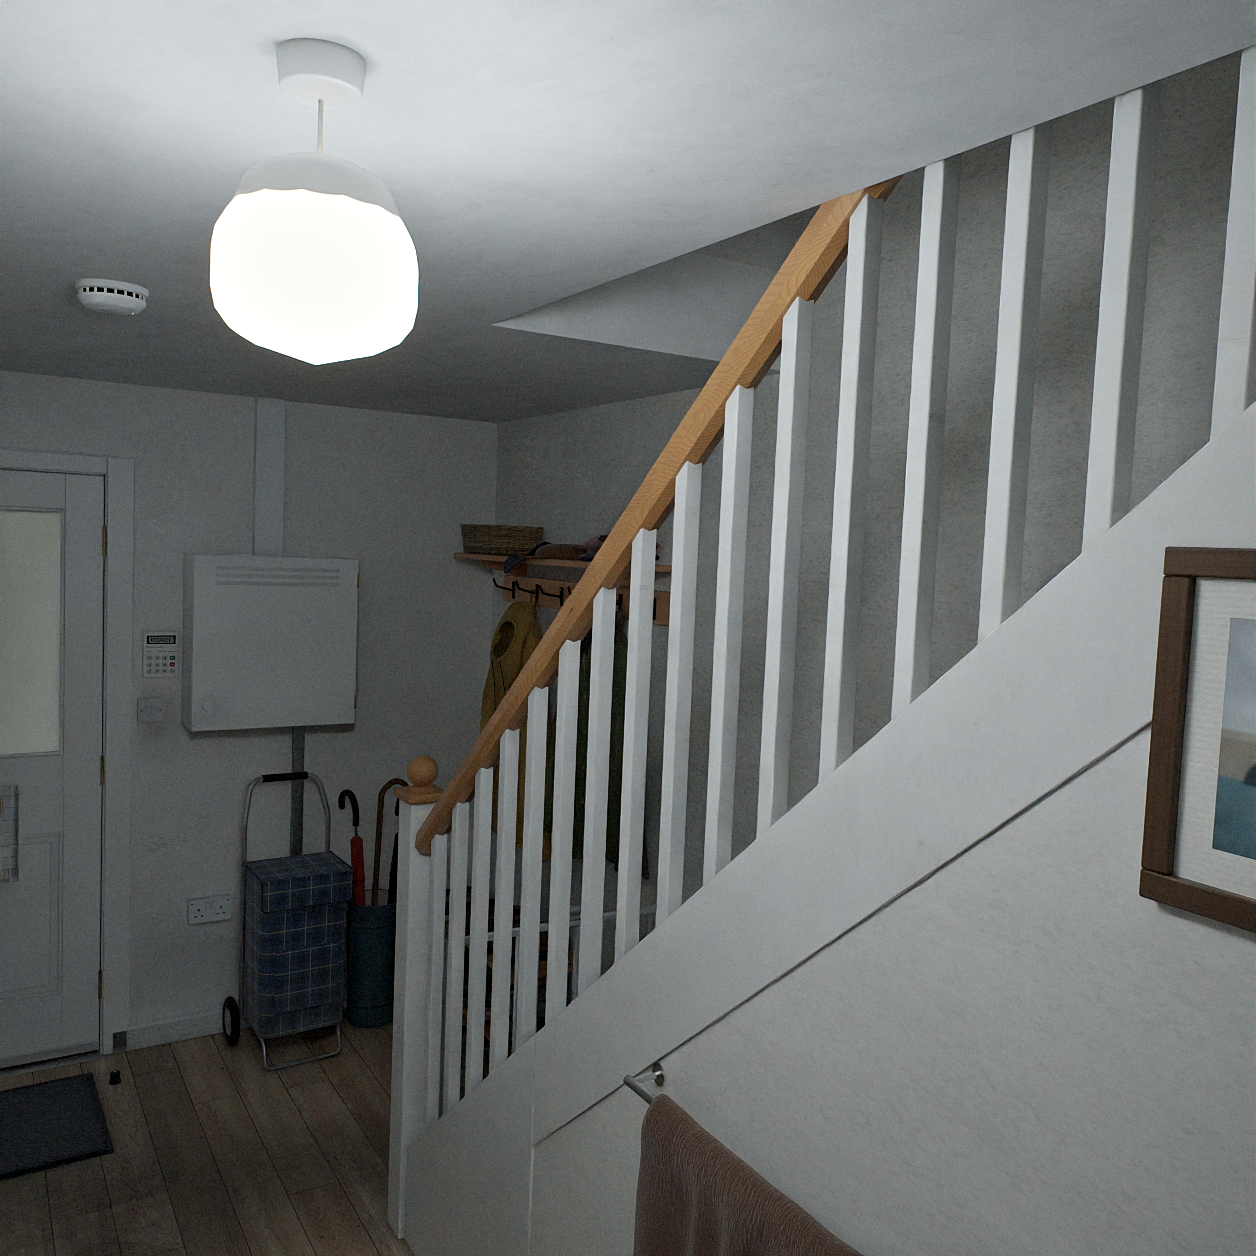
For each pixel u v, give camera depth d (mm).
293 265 989
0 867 3542
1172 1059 1037
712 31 982
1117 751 1085
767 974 1549
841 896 1418
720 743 1669
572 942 3808
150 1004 3815
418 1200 2736
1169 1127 1040
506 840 2347
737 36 990
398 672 4198
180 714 3789
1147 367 1959
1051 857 1151
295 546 3951
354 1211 2933
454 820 2572
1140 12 918
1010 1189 1197
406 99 1164
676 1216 1616
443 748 4324
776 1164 1541
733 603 1658
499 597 4325
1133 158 1080
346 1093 3547
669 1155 1618
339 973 3783
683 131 1220
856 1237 1403
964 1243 1252
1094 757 1102
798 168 1322
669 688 1789
